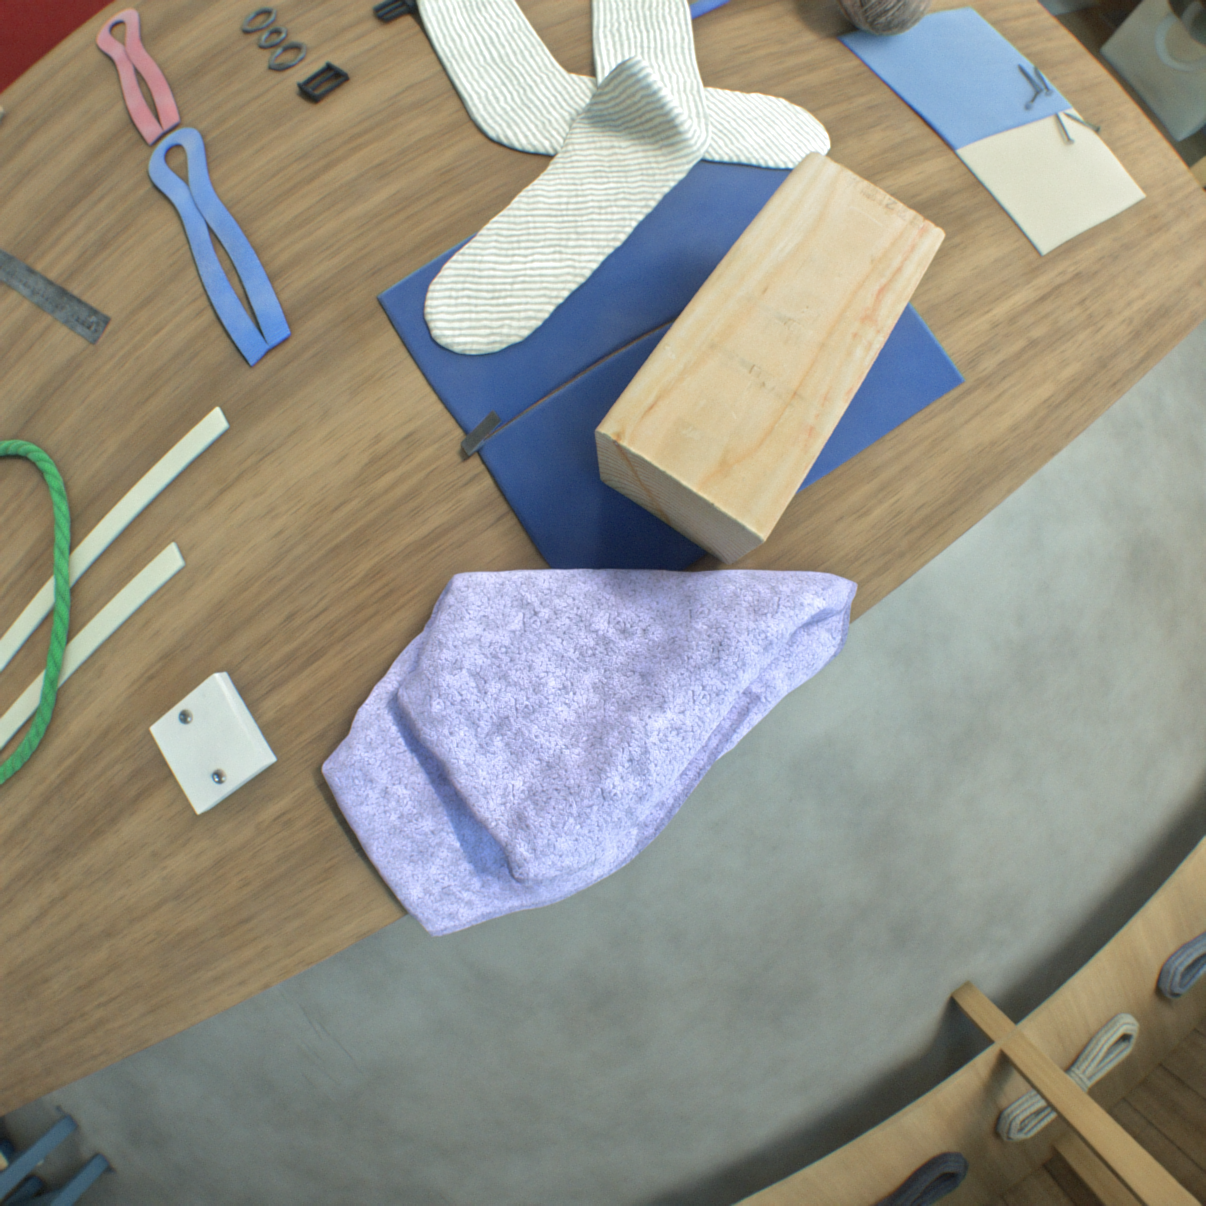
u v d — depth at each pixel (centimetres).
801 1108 108.1
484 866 30.8
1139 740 111.5
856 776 111.3
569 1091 108.4
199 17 34.4
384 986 109.3
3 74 83.5
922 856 110.6
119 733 32.0
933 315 33.1
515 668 28.6
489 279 32.5
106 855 31.6
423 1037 108.8
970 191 33.6
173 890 31.6
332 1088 108.0
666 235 33.1
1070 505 113.5
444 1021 109.0
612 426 23.6
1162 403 114.8
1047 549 113.1
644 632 29.2
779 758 111.4
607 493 32.5
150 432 32.7
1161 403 114.8
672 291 32.9
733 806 111.0
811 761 111.4
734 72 33.9
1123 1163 50.9
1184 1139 70.4
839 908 110.2
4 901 31.4
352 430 32.7
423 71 33.8
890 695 111.9
